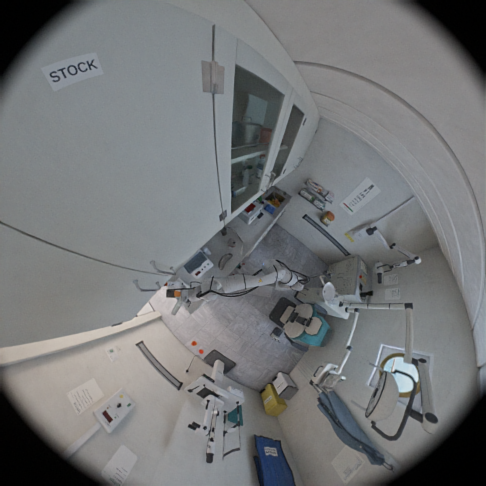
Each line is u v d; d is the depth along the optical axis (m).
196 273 0.791
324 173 0.942
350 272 1.139
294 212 1.754
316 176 1.049
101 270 0.082
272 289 1.616
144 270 0.201
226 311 1.368
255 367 0.858
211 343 1.050
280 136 0.314
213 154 0.184
